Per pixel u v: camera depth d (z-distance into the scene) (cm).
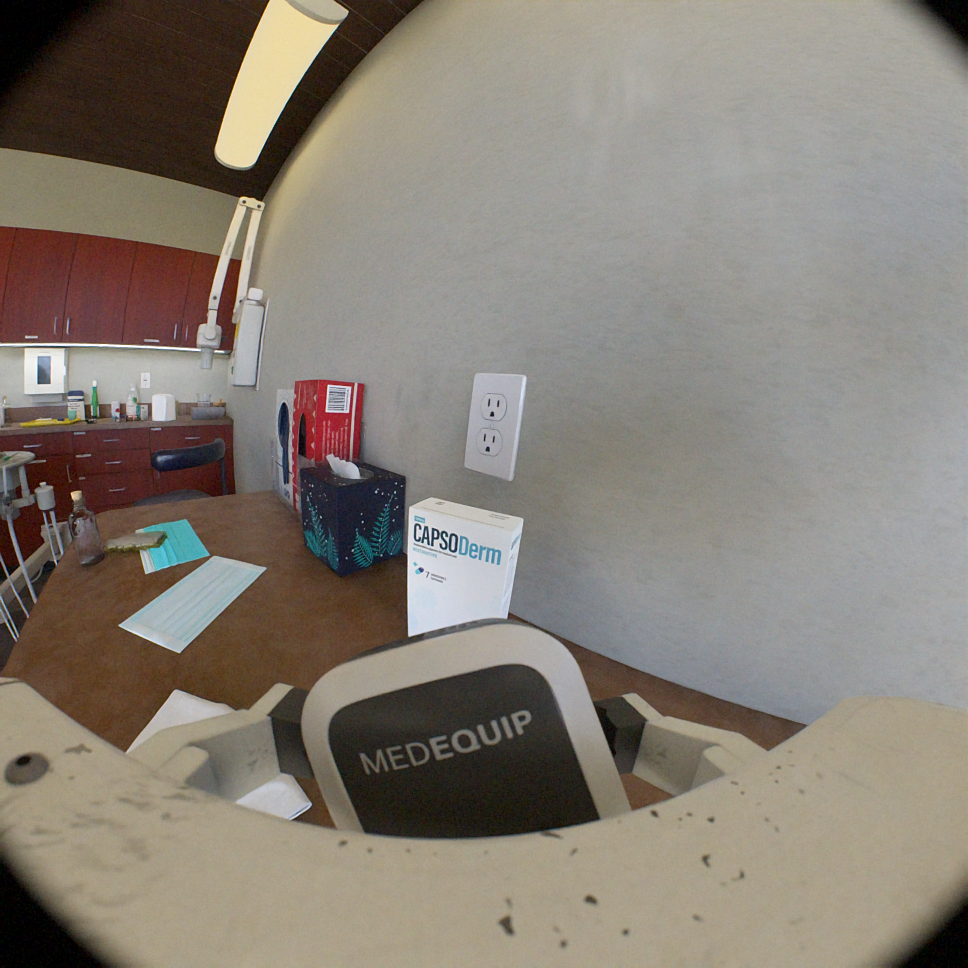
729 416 20.6
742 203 16.3
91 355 94.3
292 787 10.3
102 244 67.1
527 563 33.3
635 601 26.5
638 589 26.3
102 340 87.6
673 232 20.5
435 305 38.1
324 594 31.7
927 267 7.9
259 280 115.3
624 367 25.4
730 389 20.3
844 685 14.1
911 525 11.6
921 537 10.9
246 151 82.7
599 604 28.7
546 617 32.4
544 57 22.2
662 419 24.0
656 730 5.5
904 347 10.8
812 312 15.2
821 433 16.2
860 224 10.6
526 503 32.7
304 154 87.4
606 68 18.5
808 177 12.0
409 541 24.2
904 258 9.0
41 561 52.5
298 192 83.9
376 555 41.0
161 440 123.4
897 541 12.3
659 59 14.9
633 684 24.2
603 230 24.2
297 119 85.8
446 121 34.2
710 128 15.4
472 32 27.8
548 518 31.3
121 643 13.6
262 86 48.8
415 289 40.3
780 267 15.9
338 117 65.4
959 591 8.2
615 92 19.1
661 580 24.9
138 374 127.0
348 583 35.1
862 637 13.7
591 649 29.4
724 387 20.6
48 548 59.1
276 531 43.6
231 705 14.5
